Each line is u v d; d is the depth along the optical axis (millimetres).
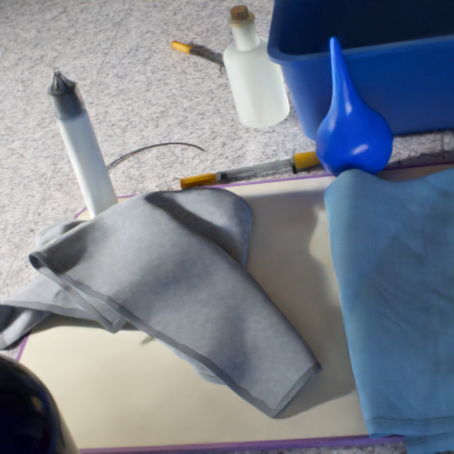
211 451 619
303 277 716
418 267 686
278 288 713
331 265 720
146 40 1046
